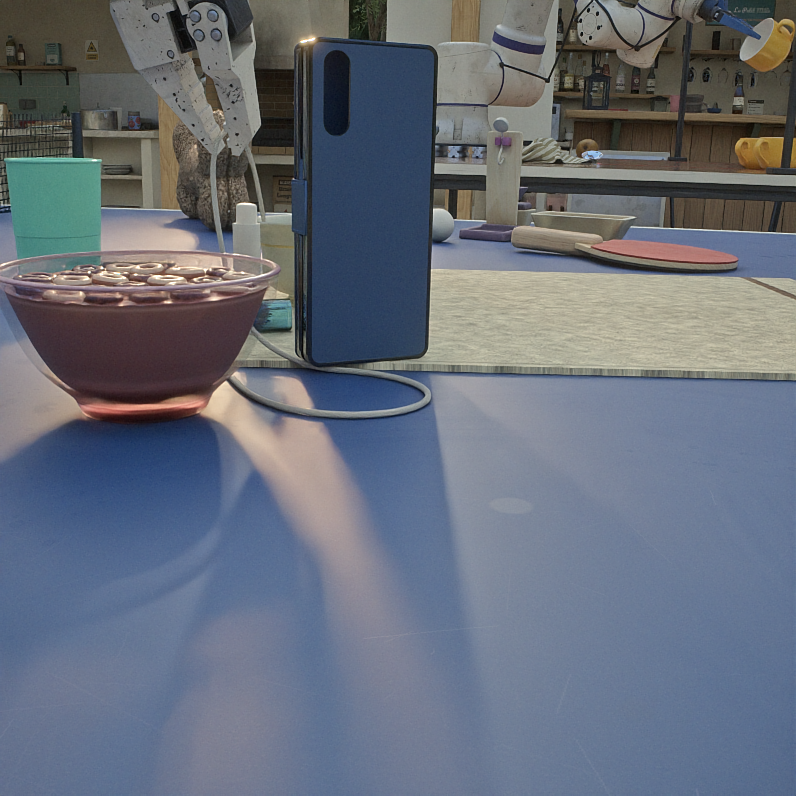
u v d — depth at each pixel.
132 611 0.240
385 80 0.461
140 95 8.482
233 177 1.179
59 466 0.343
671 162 2.862
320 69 0.445
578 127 5.725
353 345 0.489
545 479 0.343
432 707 0.203
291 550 0.279
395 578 0.263
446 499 0.321
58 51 8.358
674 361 0.518
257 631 0.232
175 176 4.870
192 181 1.261
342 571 0.266
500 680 0.214
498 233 1.157
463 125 2.689
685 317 0.653
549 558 0.278
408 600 0.250
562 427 0.406
